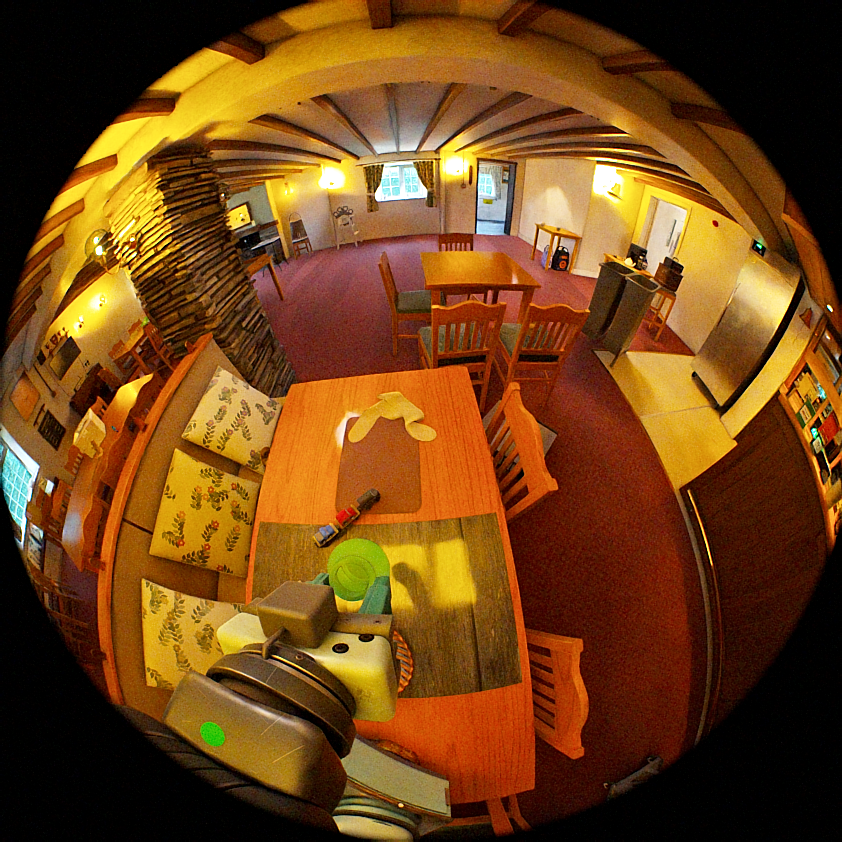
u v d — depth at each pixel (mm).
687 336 2346
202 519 629
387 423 792
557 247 3428
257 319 1340
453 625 436
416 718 281
